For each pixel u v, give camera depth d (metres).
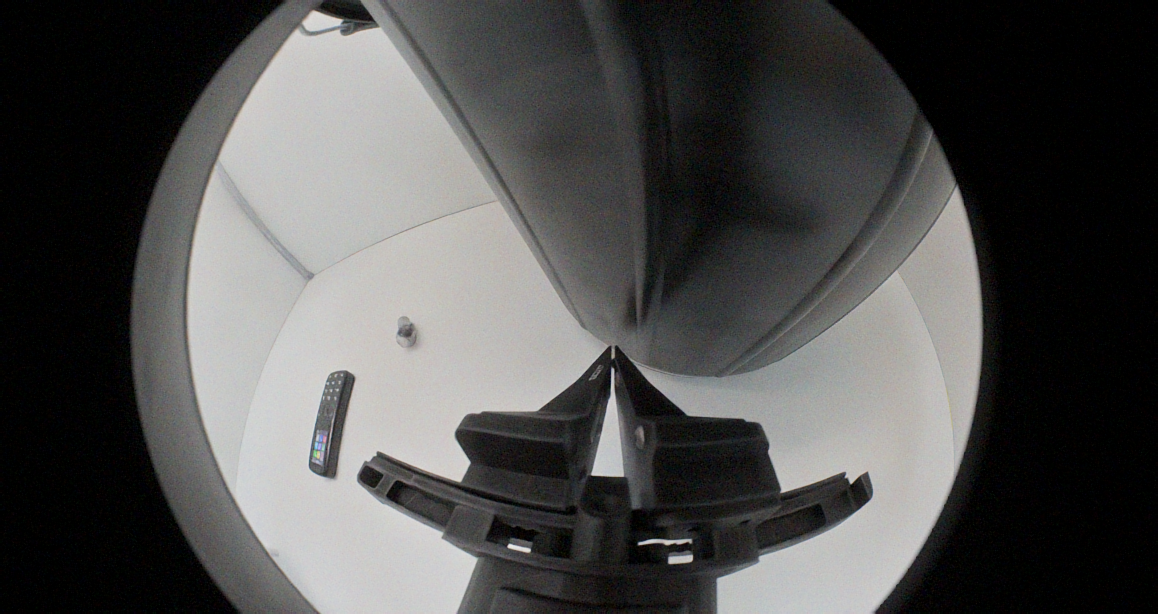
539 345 0.199
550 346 0.196
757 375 0.139
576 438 0.059
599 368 0.098
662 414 0.066
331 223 0.395
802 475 0.091
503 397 0.181
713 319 0.070
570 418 0.056
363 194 0.346
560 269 0.101
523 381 0.185
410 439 0.177
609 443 0.146
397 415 0.194
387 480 0.061
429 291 0.281
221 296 0.238
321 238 0.430
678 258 0.054
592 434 0.079
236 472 0.197
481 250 0.298
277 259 0.426
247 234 0.300
